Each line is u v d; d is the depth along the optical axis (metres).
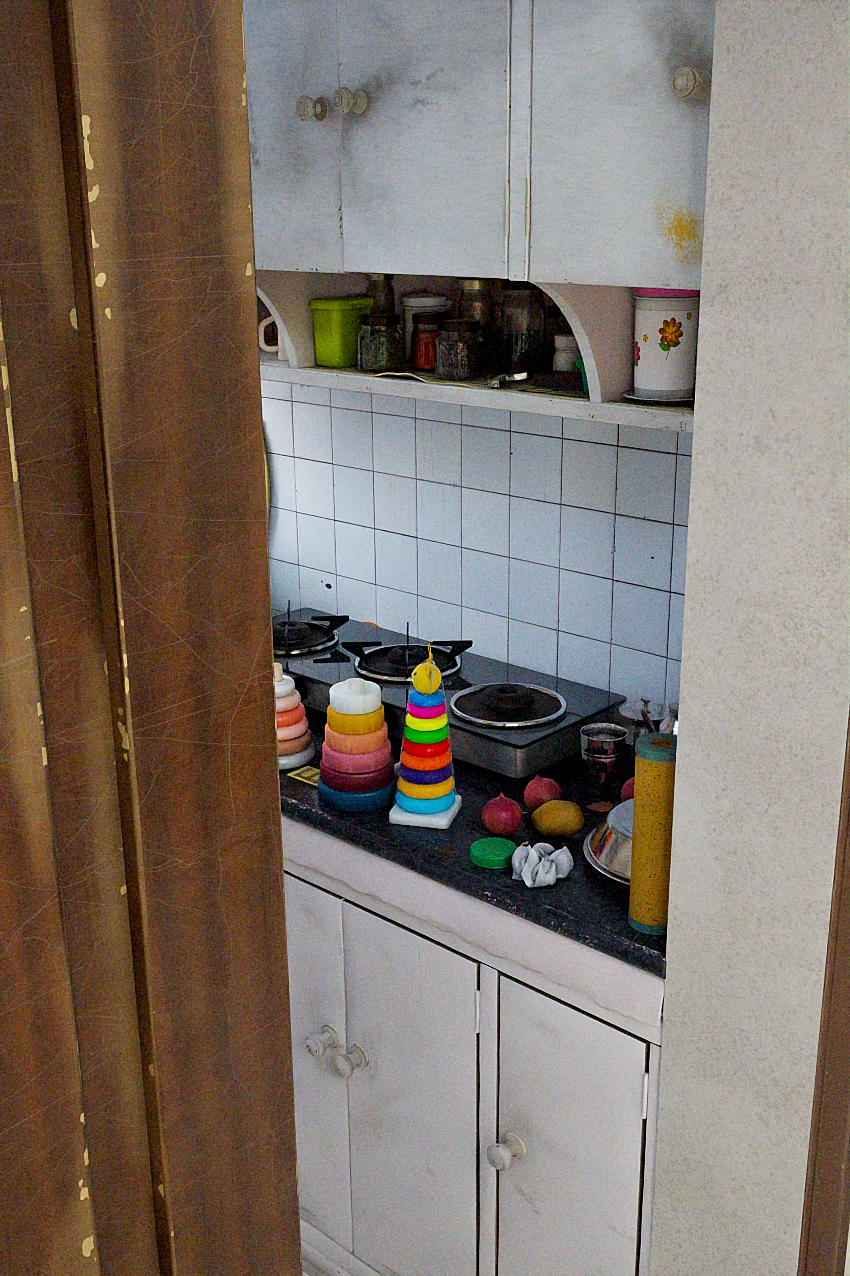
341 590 2.688
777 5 1.266
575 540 2.262
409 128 1.688
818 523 1.362
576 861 1.870
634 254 1.517
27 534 0.478
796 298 1.321
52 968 0.519
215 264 0.503
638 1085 1.720
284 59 1.808
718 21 1.309
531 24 1.540
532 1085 1.854
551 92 1.540
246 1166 0.618
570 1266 1.889
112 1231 0.578
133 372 0.485
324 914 2.082
